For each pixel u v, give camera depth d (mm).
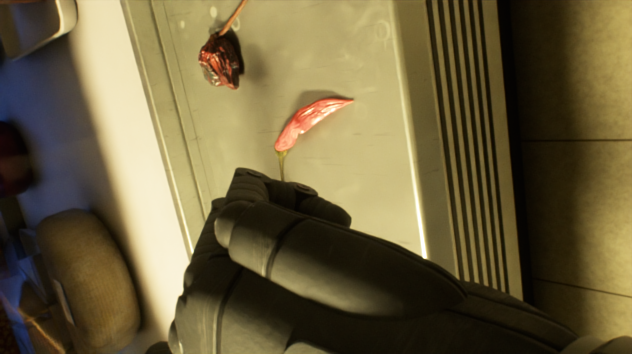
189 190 415
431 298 94
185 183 413
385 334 94
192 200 418
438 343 90
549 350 86
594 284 960
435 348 90
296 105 322
